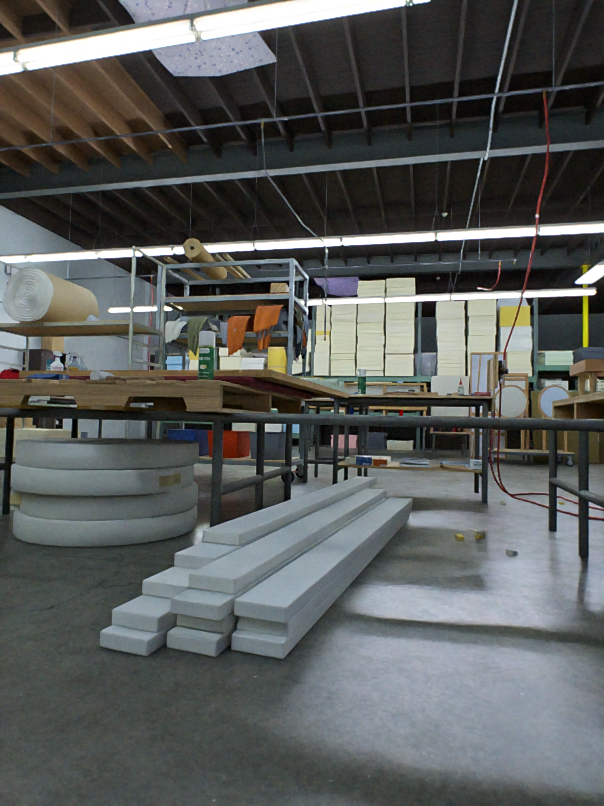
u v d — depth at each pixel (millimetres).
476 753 897
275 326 4941
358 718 996
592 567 2131
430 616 1539
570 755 898
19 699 1035
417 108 7466
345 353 12422
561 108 7387
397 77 6811
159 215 11423
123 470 2296
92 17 5703
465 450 9620
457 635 1403
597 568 2117
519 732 962
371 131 7870
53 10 5526
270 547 1676
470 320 11852
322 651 1285
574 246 12132
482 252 13172
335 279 14928
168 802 765
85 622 1432
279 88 7092
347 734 944
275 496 3966
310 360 12835
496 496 4267
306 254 14033
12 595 1635
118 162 8829
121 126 7841
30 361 10433
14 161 8966
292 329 4851
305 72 6344
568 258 12761
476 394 3897
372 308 12375
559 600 1710
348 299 10126
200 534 2577
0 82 7086
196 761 859
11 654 1229
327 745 910
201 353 2091
